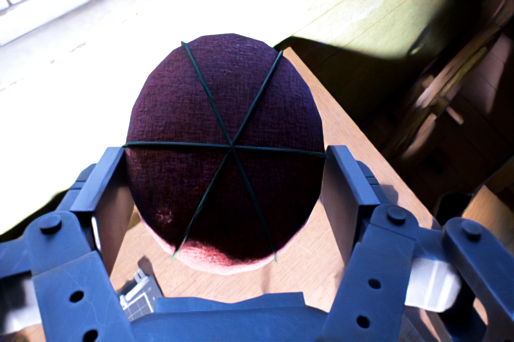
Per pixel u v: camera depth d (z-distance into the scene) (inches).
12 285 3.19
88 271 2.67
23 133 14.44
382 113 58.10
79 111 15.76
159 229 4.31
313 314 2.77
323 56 29.93
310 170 4.54
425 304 3.76
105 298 2.48
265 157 4.25
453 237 3.52
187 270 15.70
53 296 2.47
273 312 2.76
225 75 4.24
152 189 4.23
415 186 53.28
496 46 66.63
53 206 18.60
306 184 4.51
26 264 3.26
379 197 4.42
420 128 48.93
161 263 15.72
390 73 48.43
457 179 54.37
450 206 50.11
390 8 33.28
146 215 4.36
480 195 33.26
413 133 45.26
